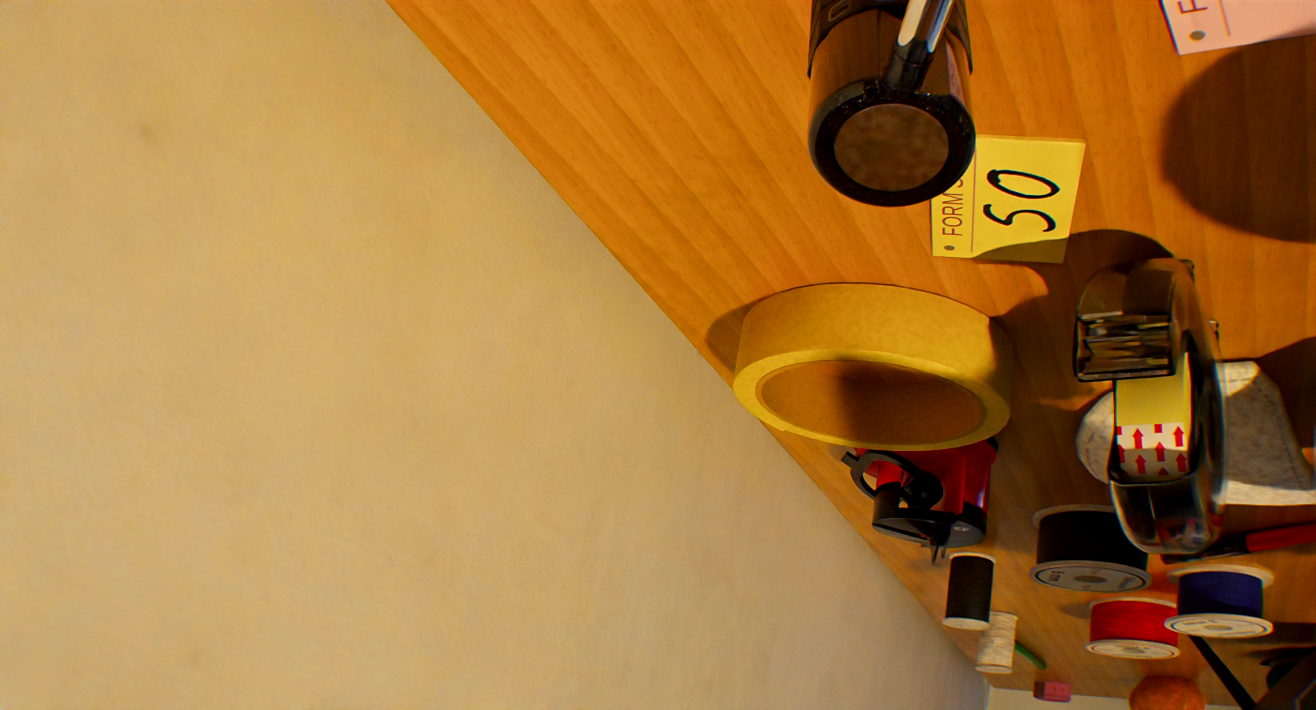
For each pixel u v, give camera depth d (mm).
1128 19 217
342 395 269
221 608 233
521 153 342
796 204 315
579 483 376
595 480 386
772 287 367
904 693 835
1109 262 310
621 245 359
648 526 424
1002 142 265
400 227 289
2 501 185
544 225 355
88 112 201
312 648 259
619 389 402
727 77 265
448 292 309
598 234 355
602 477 391
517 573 341
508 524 337
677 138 295
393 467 287
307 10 255
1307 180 252
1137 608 682
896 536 475
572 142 306
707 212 329
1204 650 729
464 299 316
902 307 346
